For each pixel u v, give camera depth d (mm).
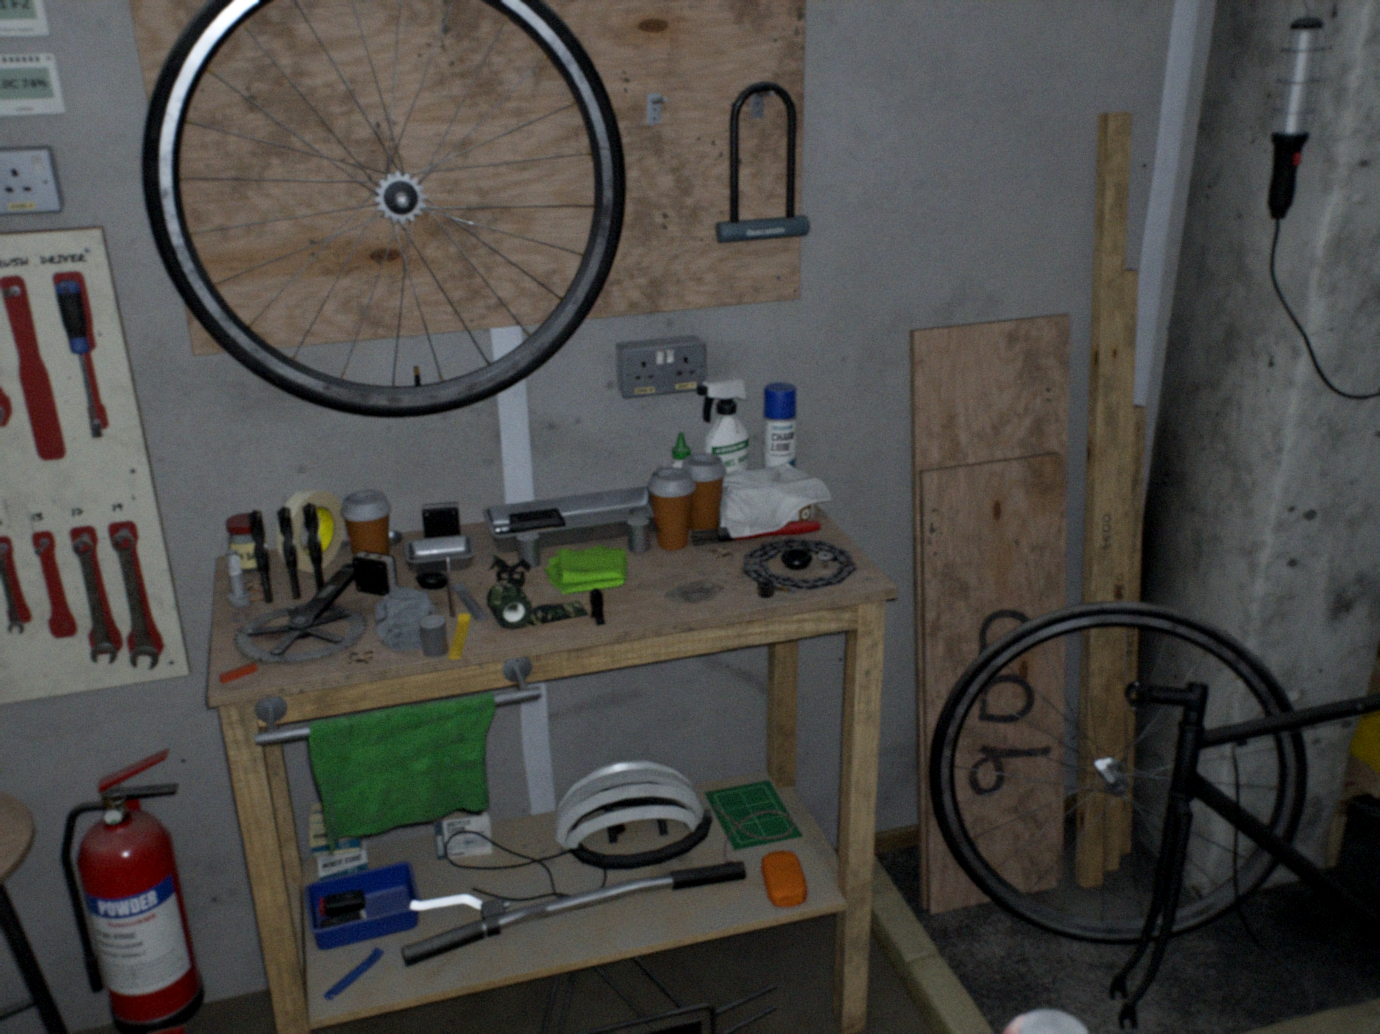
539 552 2087
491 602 1900
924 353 2342
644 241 2128
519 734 2443
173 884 2215
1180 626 2393
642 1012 2417
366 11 1884
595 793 2543
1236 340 2320
